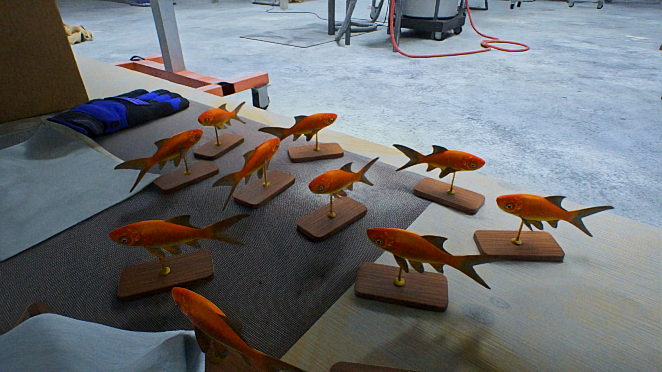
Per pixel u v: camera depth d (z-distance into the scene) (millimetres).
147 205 426
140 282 315
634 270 340
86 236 378
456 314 297
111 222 399
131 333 250
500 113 1331
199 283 322
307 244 369
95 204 422
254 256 354
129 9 4000
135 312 297
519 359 264
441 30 2440
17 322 277
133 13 3711
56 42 644
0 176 475
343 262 347
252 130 613
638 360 263
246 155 406
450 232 386
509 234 372
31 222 393
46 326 228
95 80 862
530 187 899
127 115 601
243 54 2138
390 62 1984
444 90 1563
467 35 2698
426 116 1303
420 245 287
